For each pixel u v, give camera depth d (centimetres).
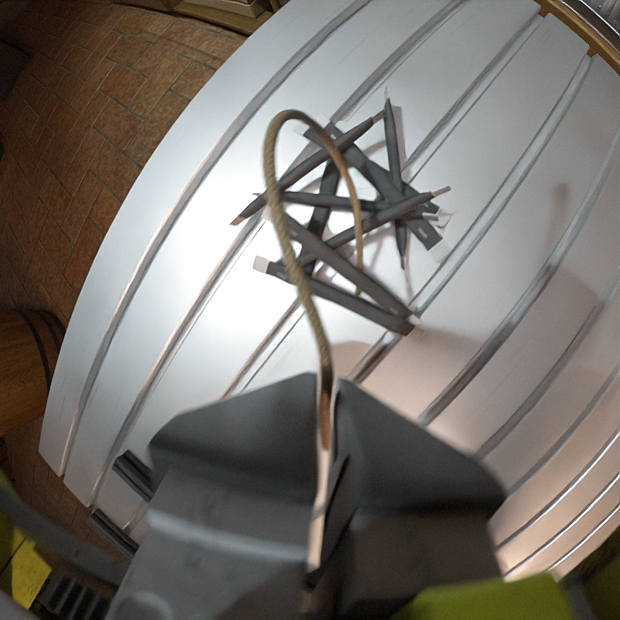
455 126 16.6
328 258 16.1
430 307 18.5
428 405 19.3
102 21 91.2
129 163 98.1
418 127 17.0
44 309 115.9
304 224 19.0
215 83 18.5
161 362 23.0
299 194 17.0
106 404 24.0
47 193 107.7
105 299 22.4
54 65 99.4
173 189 20.1
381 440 5.6
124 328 22.4
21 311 95.5
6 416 72.7
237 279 20.2
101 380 23.7
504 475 19.0
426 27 15.8
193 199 20.0
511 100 15.4
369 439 5.5
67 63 97.7
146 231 20.9
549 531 18.9
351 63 16.9
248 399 6.5
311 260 17.4
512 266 17.2
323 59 17.1
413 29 15.6
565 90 15.1
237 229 19.7
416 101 16.7
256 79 18.0
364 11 15.9
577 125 14.5
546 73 14.3
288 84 17.8
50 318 108.6
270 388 7.5
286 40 17.2
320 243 15.6
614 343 16.2
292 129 17.0
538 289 17.4
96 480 26.4
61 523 149.6
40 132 105.2
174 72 90.4
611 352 16.4
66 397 25.2
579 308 16.6
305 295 7.6
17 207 113.3
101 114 97.7
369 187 18.1
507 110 15.6
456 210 17.4
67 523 146.7
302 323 19.9
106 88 95.8
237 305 20.4
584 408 17.3
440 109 16.5
